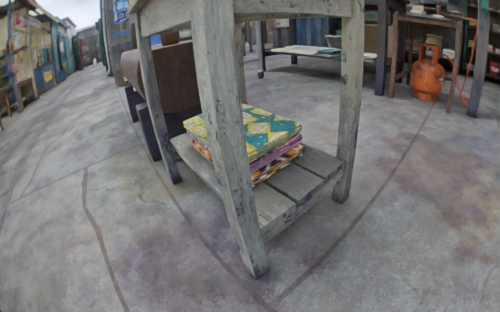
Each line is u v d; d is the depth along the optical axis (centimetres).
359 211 60.1
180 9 27.4
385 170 77.0
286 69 248.9
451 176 67.8
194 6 21.6
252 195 33.3
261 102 149.8
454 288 29.9
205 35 21.7
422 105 136.8
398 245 46.6
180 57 73.5
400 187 67.3
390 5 138.1
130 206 59.6
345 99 51.9
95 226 47.8
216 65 23.6
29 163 69.4
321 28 376.6
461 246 40.2
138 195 65.3
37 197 48.6
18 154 75.1
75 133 112.2
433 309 27.3
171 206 62.4
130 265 39.1
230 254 47.9
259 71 210.0
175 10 28.9
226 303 35.1
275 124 57.0
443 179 67.2
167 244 48.4
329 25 358.3
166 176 76.7
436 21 109.9
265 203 44.3
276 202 44.5
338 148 58.1
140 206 60.4
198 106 96.1
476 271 31.3
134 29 115.8
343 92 51.7
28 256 22.0
